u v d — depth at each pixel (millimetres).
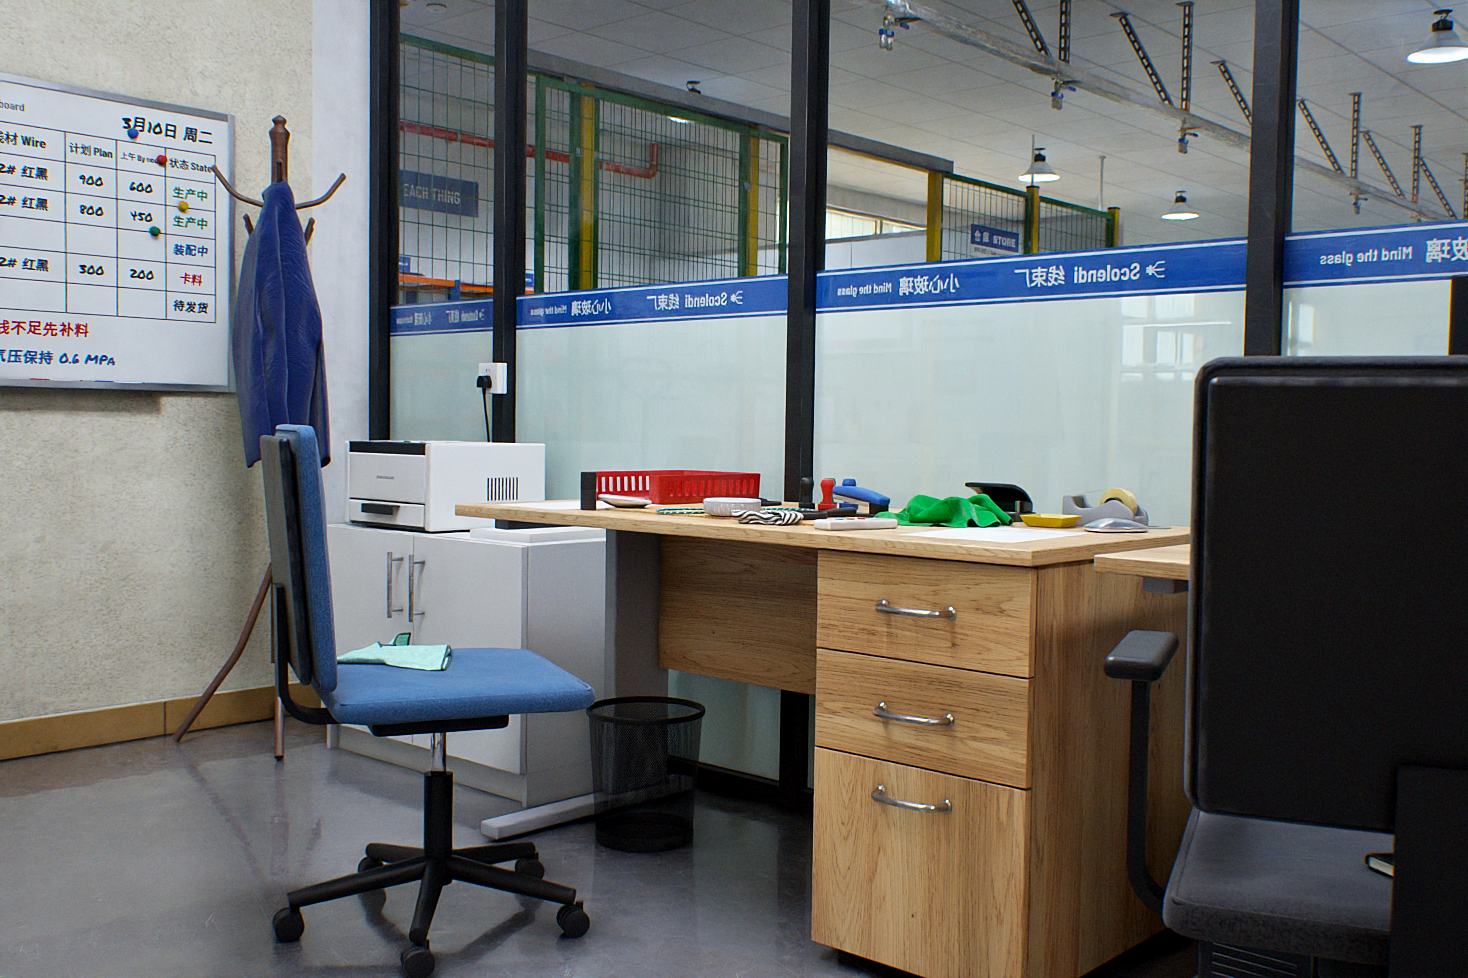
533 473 3809
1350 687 1241
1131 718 1557
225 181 3878
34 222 3687
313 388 3875
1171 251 2709
